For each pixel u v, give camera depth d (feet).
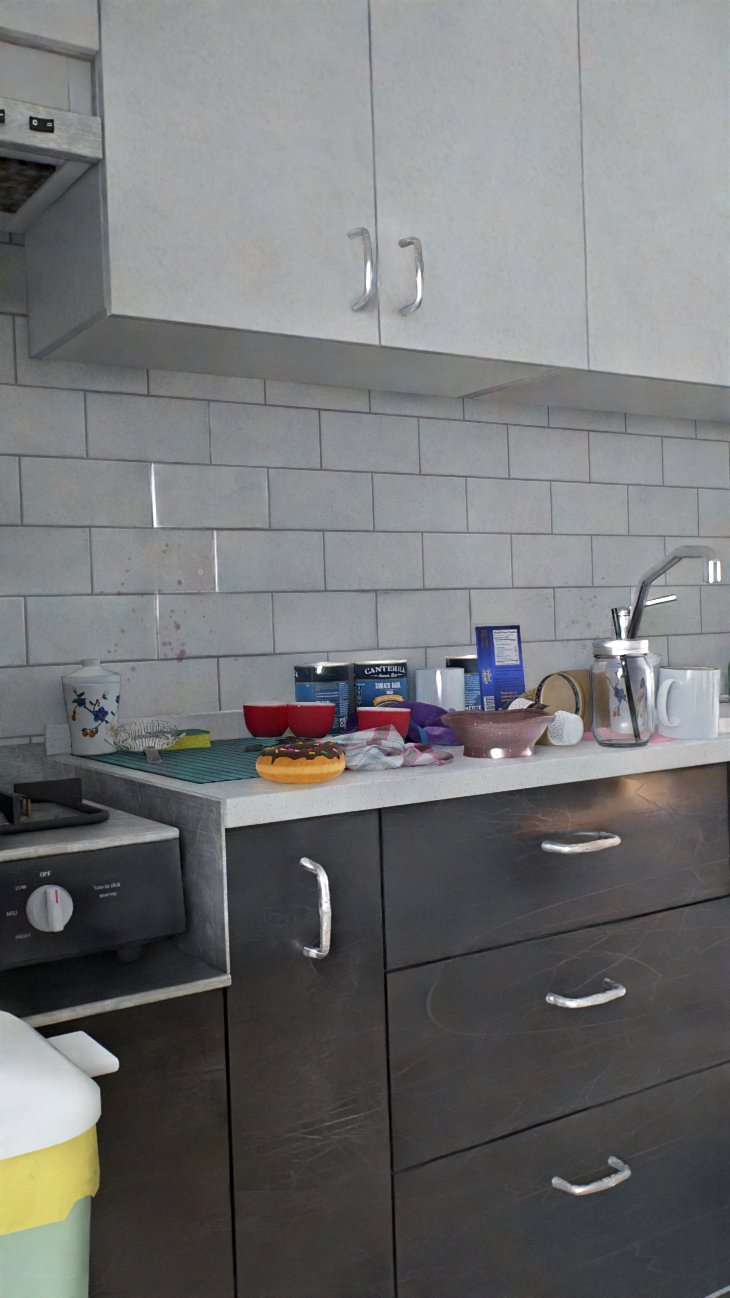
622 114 6.220
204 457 6.076
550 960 4.854
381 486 6.660
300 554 6.378
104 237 4.745
